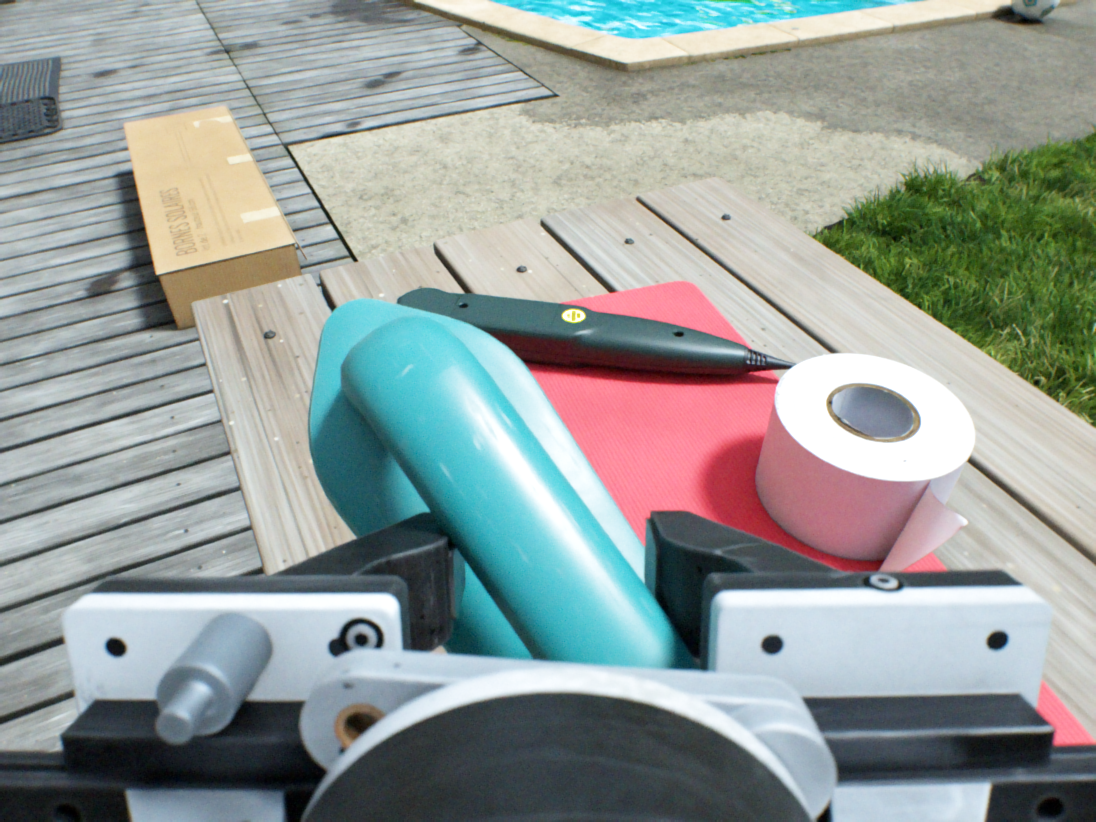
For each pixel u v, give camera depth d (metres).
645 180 2.302
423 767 0.064
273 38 3.375
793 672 0.100
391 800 0.061
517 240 0.559
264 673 0.100
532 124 2.626
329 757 0.083
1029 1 3.540
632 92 2.856
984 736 0.093
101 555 1.259
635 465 0.384
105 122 2.674
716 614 0.099
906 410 0.341
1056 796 0.092
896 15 3.534
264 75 3.001
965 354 0.459
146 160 2.062
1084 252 1.914
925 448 0.319
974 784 0.092
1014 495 0.378
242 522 1.311
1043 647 0.099
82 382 1.592
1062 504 0.370
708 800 0.060
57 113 2.687
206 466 1.410
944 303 1.828
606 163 2.391
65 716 1.051
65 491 1.365
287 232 1.757
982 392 0.432
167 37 3.405
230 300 0.503
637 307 0.486
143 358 1.651
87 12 3.755
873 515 0.320
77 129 2.615
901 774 0.093
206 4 3.815
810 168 2.368
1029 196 2.210
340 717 0.081
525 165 2.381
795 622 0.098
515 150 2.465
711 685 0.083
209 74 3.019
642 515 0.360
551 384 0.430
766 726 0.077
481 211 2.157
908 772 0.094
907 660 0.099
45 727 1.039
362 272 0.527
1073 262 1.973
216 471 1.401
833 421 0.332
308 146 2.498
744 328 0.477
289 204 2.179
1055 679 0.301
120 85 2.940
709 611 0.103
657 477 0.378
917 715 0.096
